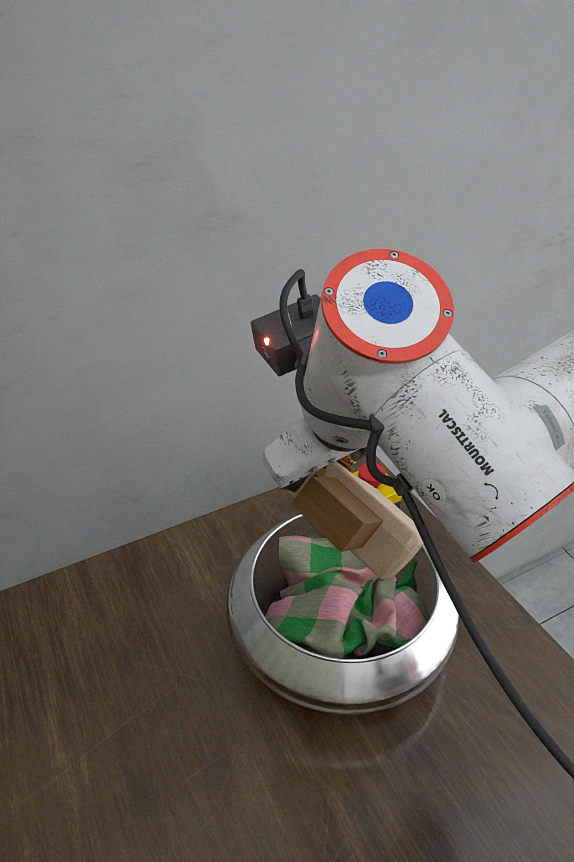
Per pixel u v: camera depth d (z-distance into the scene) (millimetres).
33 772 673
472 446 346
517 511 335
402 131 829
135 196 717
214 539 924
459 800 644
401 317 367
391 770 668
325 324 368
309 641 683
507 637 789
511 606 825
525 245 1059
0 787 661
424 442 358
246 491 1078
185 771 671
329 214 848
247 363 925
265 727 706
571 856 604
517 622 806
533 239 1060
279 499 986
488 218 986
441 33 778
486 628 800
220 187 757
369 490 614
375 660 650
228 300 850
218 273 820
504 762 672
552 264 1118
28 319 738
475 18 788
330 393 416
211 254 801
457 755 679
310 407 413
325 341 378
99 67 630
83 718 718
